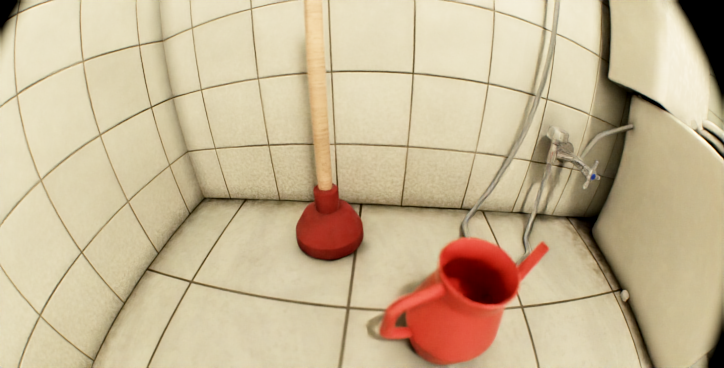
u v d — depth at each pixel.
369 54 0.372
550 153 0.382
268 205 0.585
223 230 0.513
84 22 0.130
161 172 0.448
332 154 0.507
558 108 0.355
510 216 0.525
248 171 0.555
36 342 0.094
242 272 0.418
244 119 0.472
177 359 0.269
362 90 0.416
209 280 0.399
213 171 0.565
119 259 0.331
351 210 0.452
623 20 0.119
